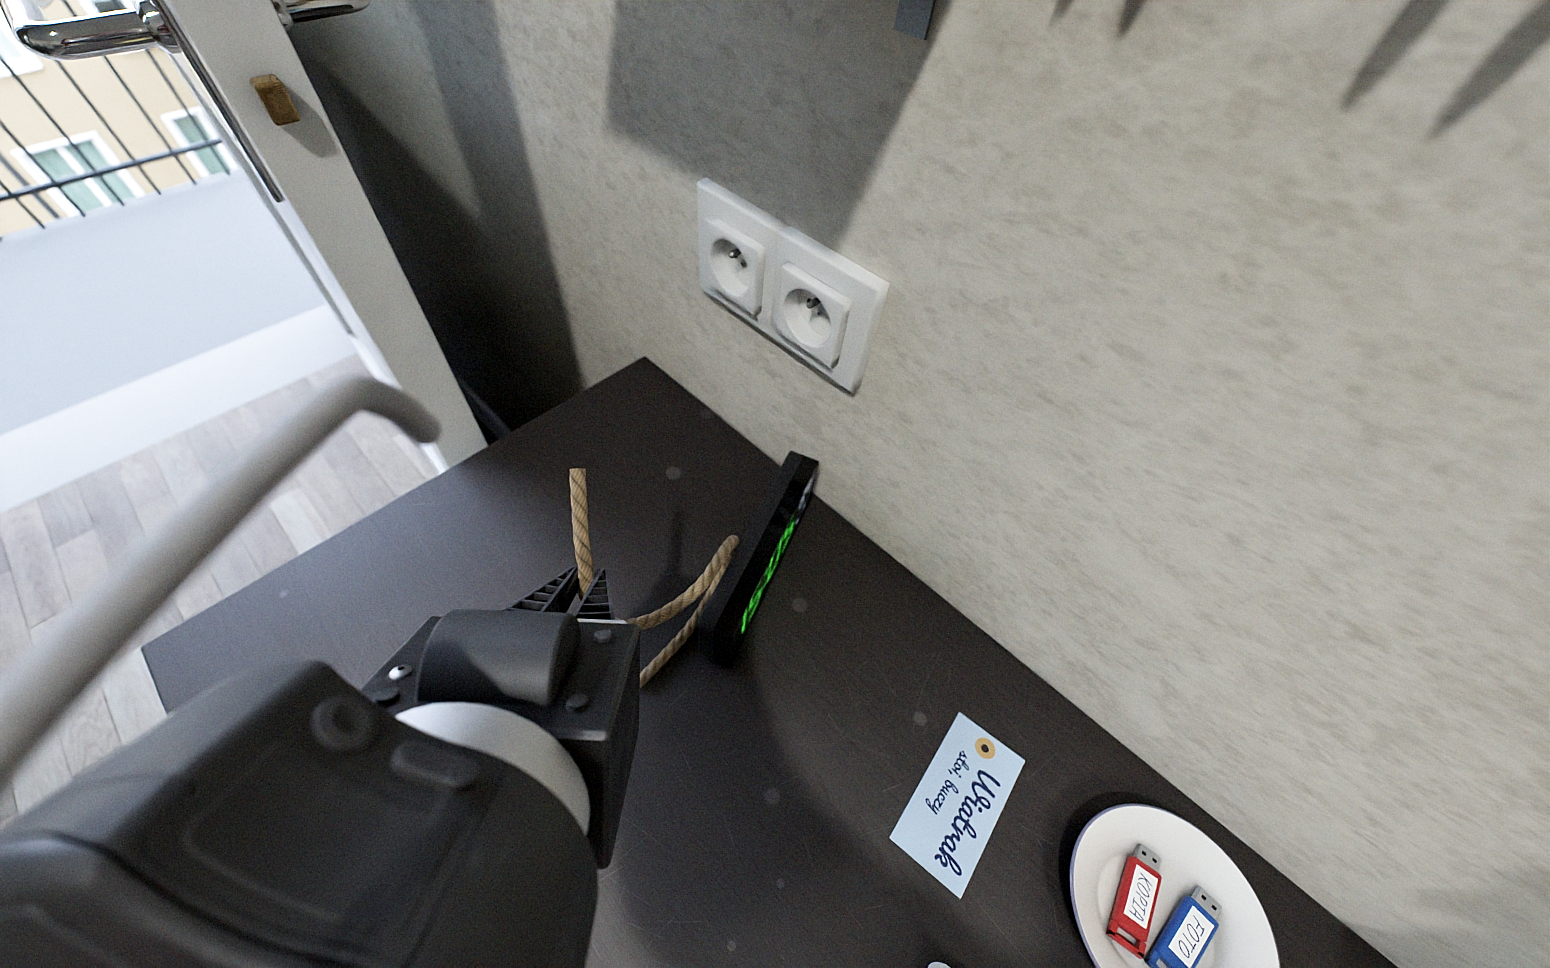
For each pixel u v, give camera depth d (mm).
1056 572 362
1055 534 346
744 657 424
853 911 338
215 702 111
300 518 1290
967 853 357
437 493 496
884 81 271
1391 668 251
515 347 949
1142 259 235
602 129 450
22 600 1154
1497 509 199
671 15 340
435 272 1056
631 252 520
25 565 1197
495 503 493
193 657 407
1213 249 216
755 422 526
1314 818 323
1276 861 361
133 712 1042
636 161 441
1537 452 185
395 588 444
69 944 78
